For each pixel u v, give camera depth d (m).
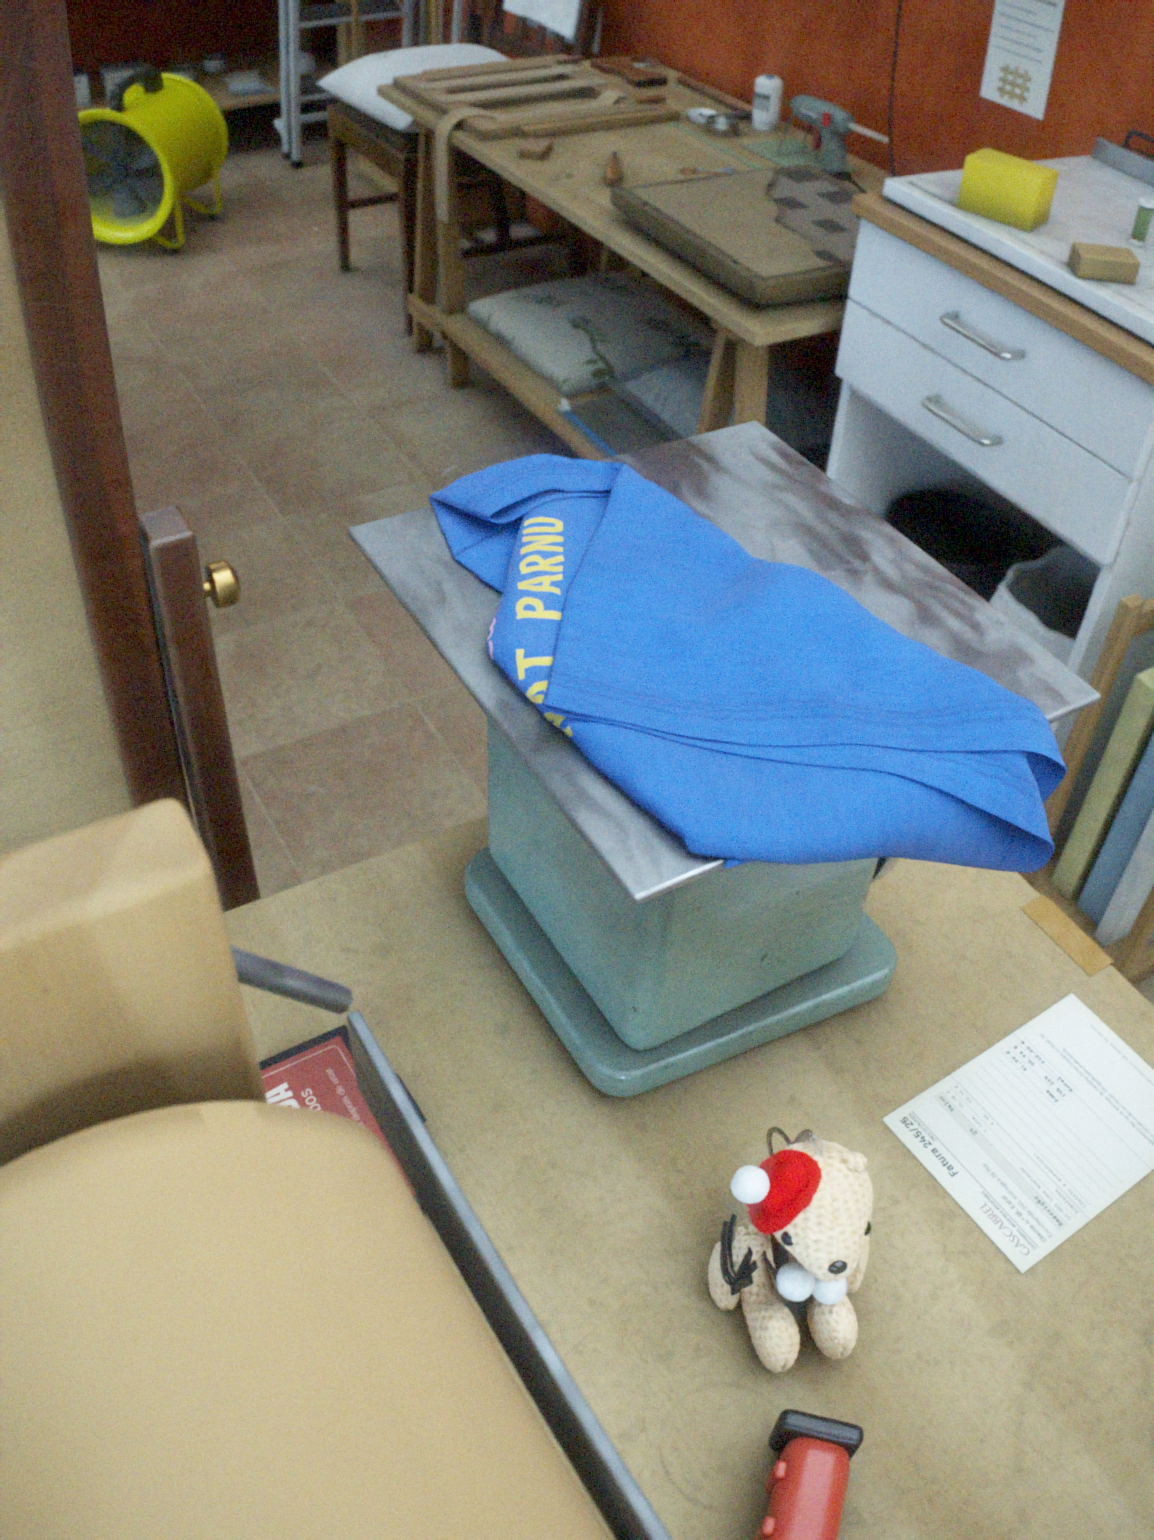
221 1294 0.237
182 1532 0.202
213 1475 0.209
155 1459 0.211
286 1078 0.653
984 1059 0.696
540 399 2.606
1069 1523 0.514
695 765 0.501
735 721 0.525
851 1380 0.564
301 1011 0.702
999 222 1.608
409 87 2.605
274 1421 0.220
